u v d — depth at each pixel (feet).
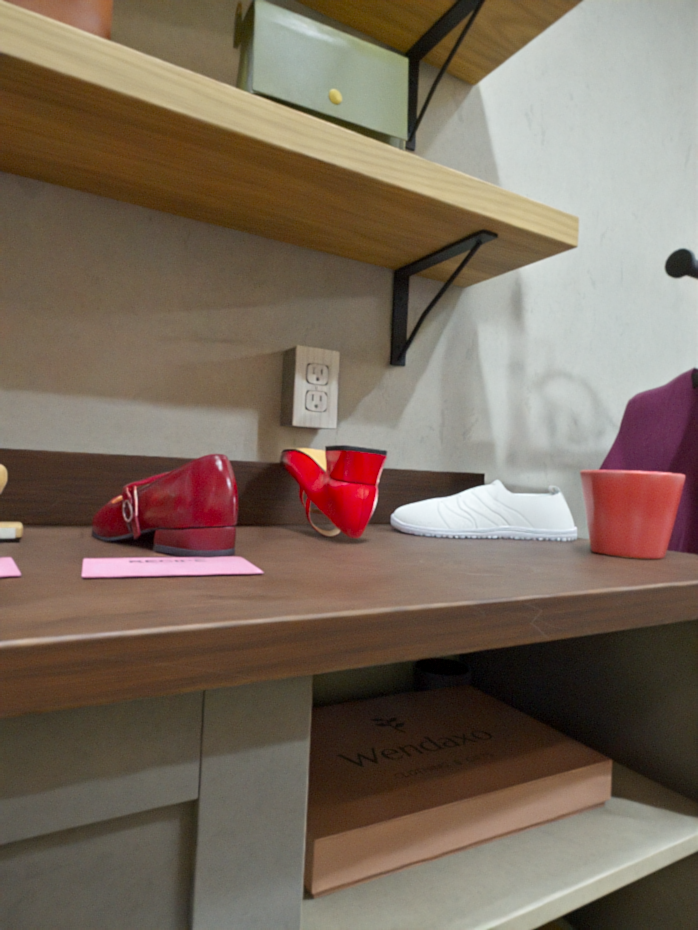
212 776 1.124
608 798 2.180
